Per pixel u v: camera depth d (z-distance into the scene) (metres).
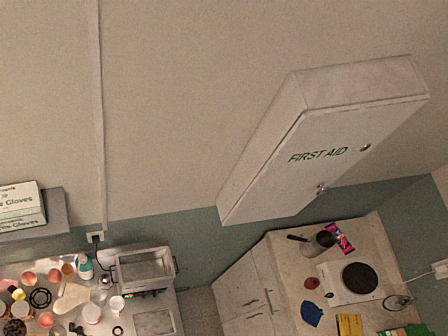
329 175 0.748
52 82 0.510
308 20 0.478
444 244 1.035
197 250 1.429
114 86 0.536
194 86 0.561
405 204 1.140
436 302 1.088
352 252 1.268
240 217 0.904
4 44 0.442
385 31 0.516
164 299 1.253
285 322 1.294
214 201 0.997
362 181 1.025
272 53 0.522
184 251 1.414
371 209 1.277
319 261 1.261
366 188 1.079
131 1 0.415
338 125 0.574
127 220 1.028
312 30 0.494
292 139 0.592
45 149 0.655
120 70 0.509
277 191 0.785
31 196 0.704
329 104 0.541
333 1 0.456
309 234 1.289
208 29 0.467
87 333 1.224
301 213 1.202
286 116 0.585
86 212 0.936
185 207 1.005
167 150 0.720
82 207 0.905
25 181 0.748
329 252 1.269
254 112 0.647
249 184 0.757
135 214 0.997
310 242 1.199
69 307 1.245
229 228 1.234
